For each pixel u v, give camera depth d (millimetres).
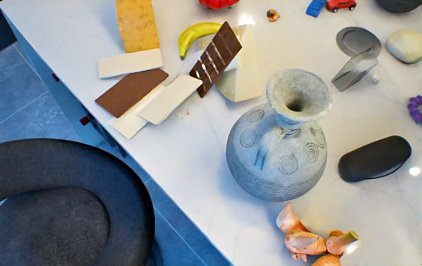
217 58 701
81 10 888
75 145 945
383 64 810
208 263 1442
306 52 825
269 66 801
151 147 688
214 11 892
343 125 722
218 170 665
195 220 616
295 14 891
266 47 831
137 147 688
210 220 616
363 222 618
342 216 623
